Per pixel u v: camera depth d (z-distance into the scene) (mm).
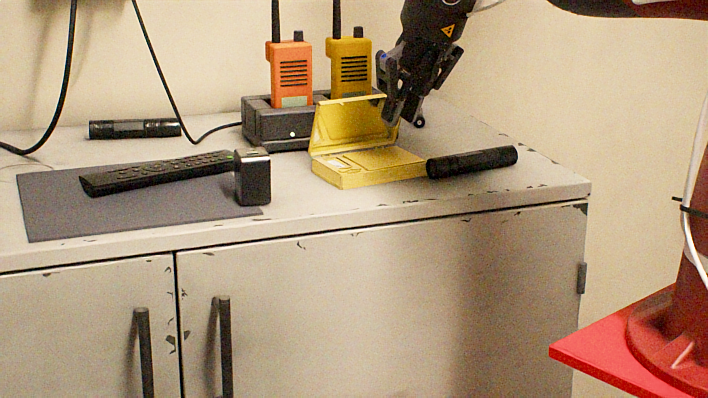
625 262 1858
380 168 1197
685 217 794
